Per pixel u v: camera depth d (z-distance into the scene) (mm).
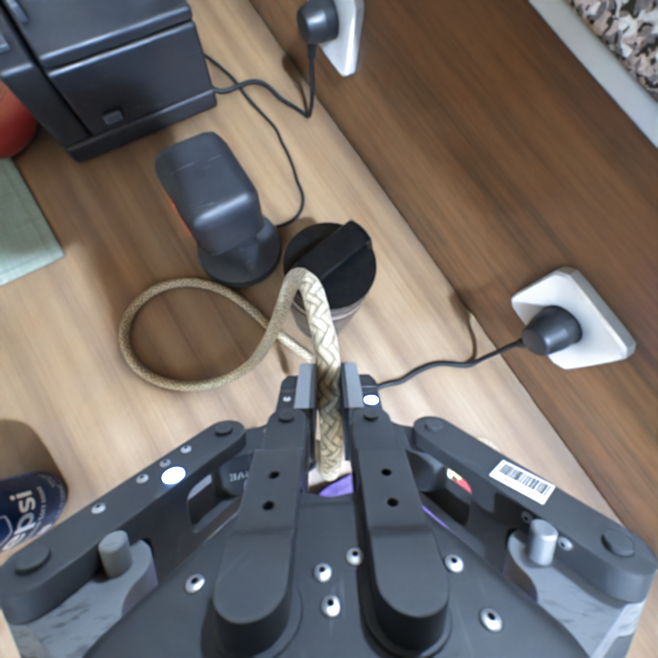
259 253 438
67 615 73
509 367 454
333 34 388
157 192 467
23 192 449
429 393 436
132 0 374
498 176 317
